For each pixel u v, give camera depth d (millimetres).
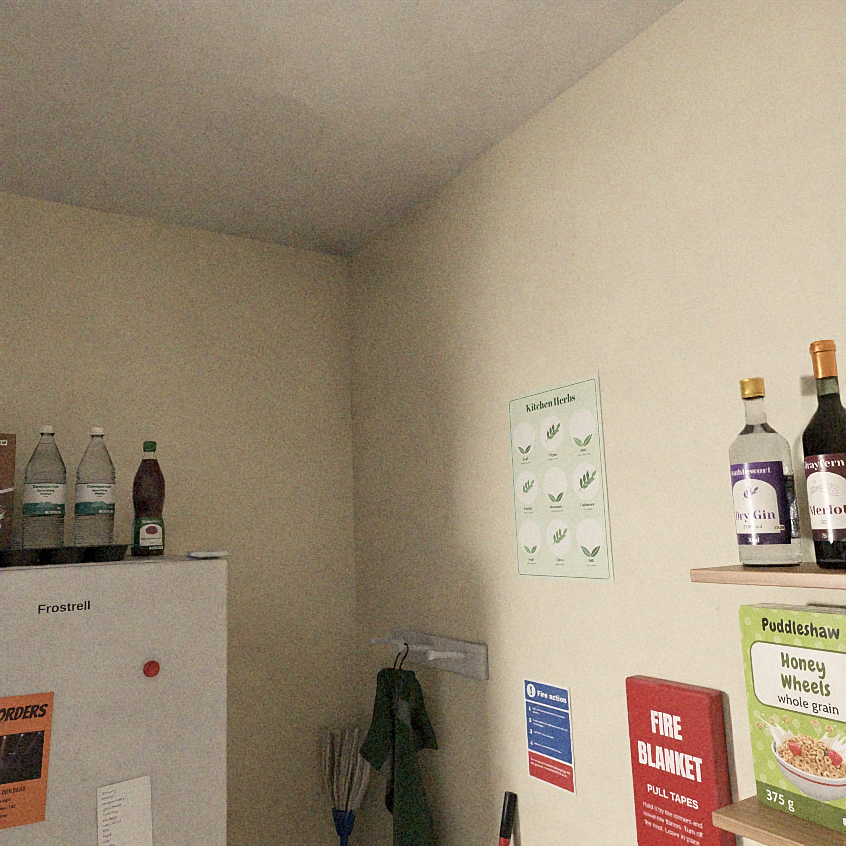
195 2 1267
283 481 2226
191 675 1377
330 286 2416
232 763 2024
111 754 1285
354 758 2105
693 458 1244
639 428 1348
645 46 1380
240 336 2220
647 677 1287
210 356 2160
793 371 1098
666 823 1208
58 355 1935
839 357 1041
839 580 832
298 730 2139
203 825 1350
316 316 2371
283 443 2245
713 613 1196
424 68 1472
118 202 2005
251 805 2035
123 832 1276
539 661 1552
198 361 2138
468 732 1756
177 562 1398
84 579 1302
